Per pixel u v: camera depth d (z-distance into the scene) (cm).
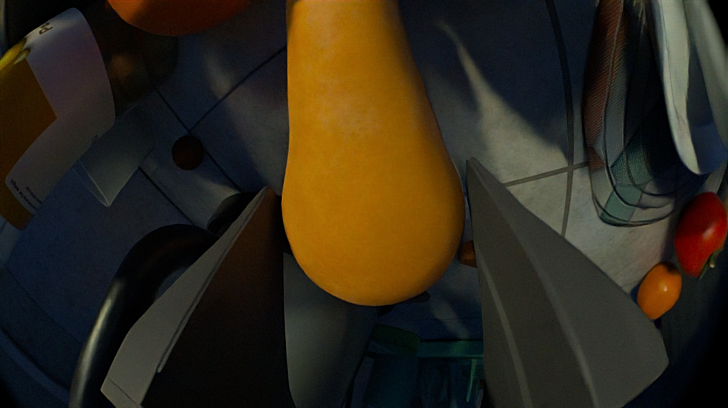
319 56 5.3
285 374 7.3
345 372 12.8
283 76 10.1
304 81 5.8
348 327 13.8
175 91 12.3
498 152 9.6
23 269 6.8
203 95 12.0
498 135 9.1
